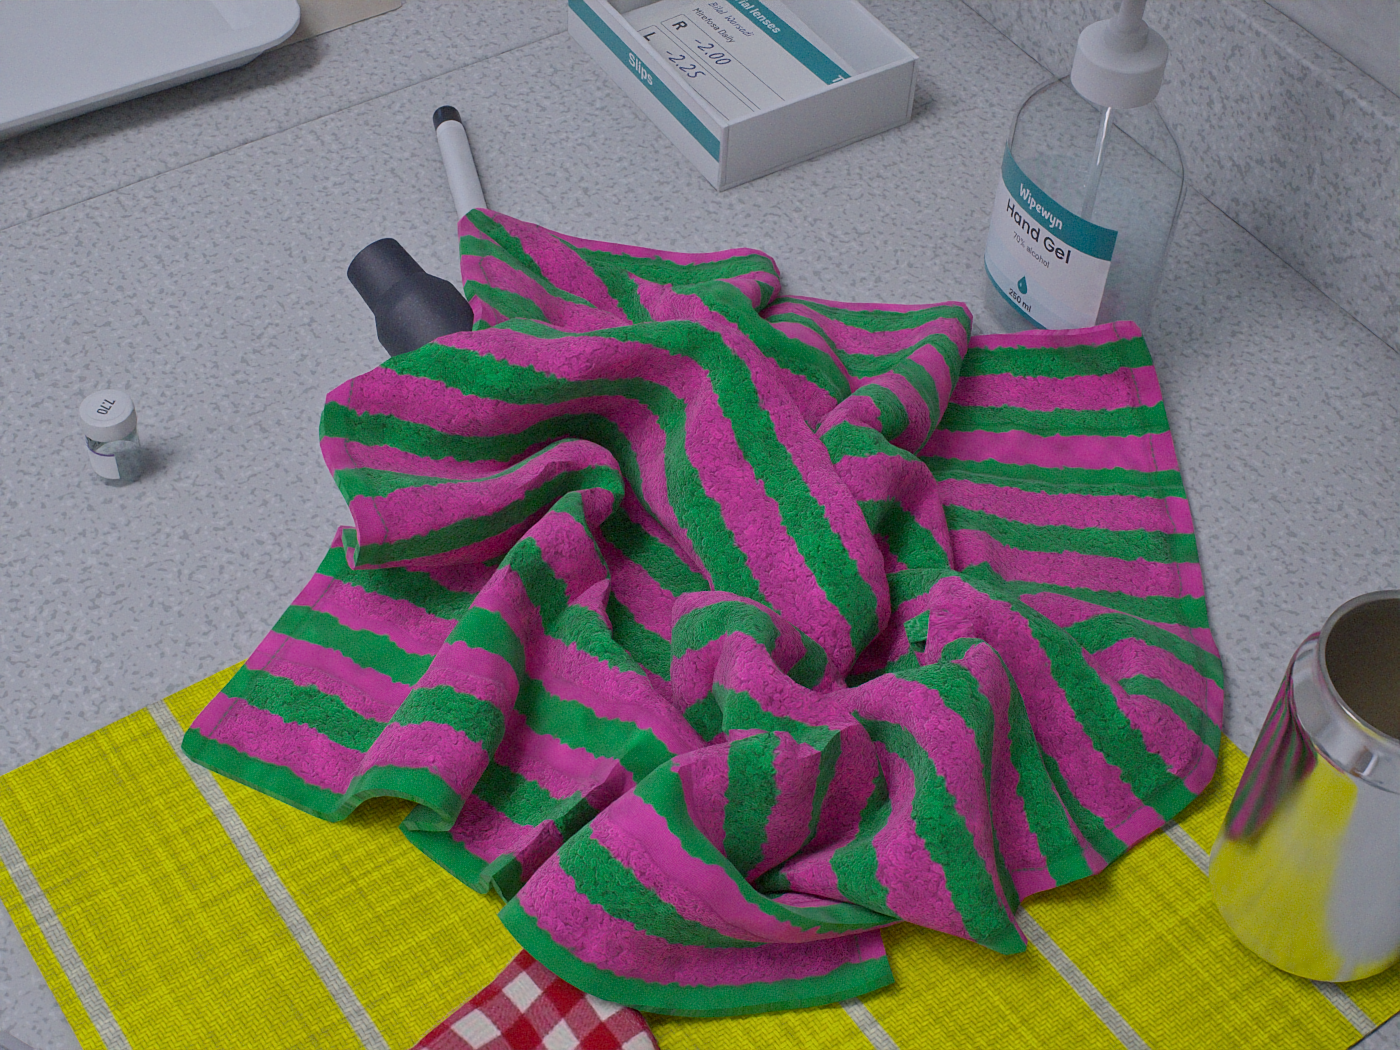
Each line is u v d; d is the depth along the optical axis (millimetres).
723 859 609
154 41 941
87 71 924
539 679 702
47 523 757
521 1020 619
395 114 921
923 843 623
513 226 821
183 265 851
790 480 713
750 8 973
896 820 636
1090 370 809
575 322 796
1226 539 773
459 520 702
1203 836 684
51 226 864
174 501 766
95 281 843
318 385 808
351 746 689
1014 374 818
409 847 670
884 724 654
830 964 642
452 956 644
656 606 734
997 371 820
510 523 719
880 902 629
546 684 699
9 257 850
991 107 940
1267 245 881
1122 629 713
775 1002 631
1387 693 636
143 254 854
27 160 891
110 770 685
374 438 719
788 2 977
